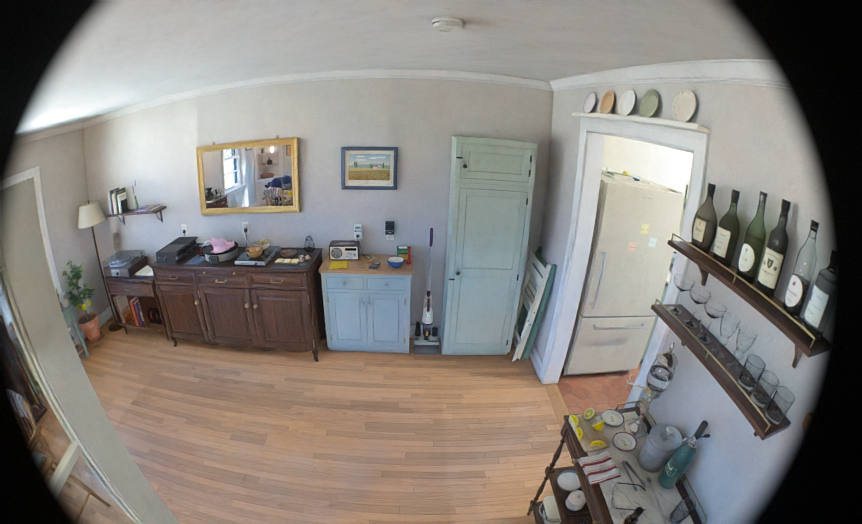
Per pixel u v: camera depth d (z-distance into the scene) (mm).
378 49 1855
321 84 2785
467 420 2667
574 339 2924
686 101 1148
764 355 787
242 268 2877
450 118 2908
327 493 2007
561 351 2908
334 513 1871
